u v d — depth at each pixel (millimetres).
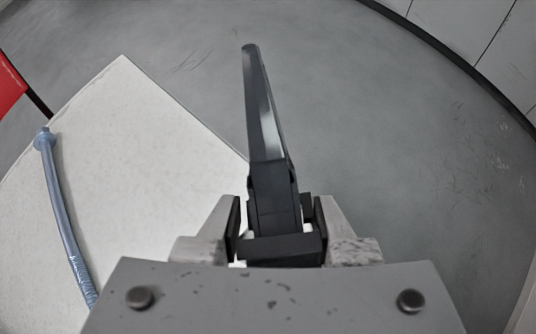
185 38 1303
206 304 51
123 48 1304
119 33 1365
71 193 188
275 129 85
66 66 1290
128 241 174
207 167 195
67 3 1643
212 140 204
